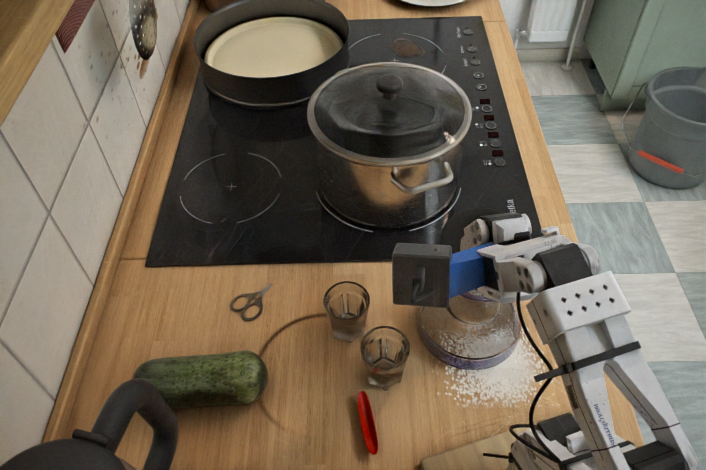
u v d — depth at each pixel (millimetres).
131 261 785
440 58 1061
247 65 1034
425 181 746
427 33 1115
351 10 1185
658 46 2109
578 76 2546
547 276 397
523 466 491
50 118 644
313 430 630
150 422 516
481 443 601
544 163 884
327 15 1086
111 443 443
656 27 2054
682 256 1906
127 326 720
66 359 666
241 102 976
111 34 809
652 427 380
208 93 1013
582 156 2222
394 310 724
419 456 609
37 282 611
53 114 651
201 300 742
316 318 720
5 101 290
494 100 978
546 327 388
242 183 869
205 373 620
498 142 909
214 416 643
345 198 783
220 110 982
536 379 369
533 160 889
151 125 933
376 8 1187
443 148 719
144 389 479
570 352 376
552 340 394
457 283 442
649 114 1996
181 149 921
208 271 771
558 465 417
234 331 711
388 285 748
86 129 728
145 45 749
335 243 790
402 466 603
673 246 1934
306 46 1067
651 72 2190
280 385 664
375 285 749
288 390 660
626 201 2068
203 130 950
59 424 623
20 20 313
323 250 783
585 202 2071
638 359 379
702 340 1709
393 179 720
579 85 2504
